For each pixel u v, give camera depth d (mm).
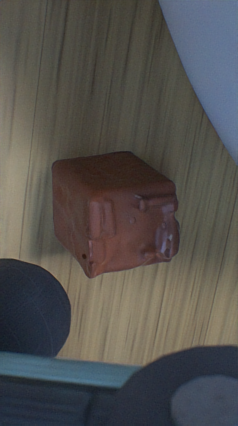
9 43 171
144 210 171
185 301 227
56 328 137
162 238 177
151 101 193
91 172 180
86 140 190
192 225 216
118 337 221
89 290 209
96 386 79
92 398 78
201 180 211
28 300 134
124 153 193
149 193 171
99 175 177
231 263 229
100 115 189
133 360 228
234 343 244
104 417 74
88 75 183
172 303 225
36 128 182
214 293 231
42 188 190
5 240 191
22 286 135
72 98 183
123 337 222
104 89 186
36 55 175
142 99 192
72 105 184
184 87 196
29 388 80
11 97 176
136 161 187
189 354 82
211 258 225
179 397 74
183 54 142
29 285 136
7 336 128
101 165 184
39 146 185
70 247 182
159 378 79
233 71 121
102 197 166
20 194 188
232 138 140
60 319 139
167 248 177
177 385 77
